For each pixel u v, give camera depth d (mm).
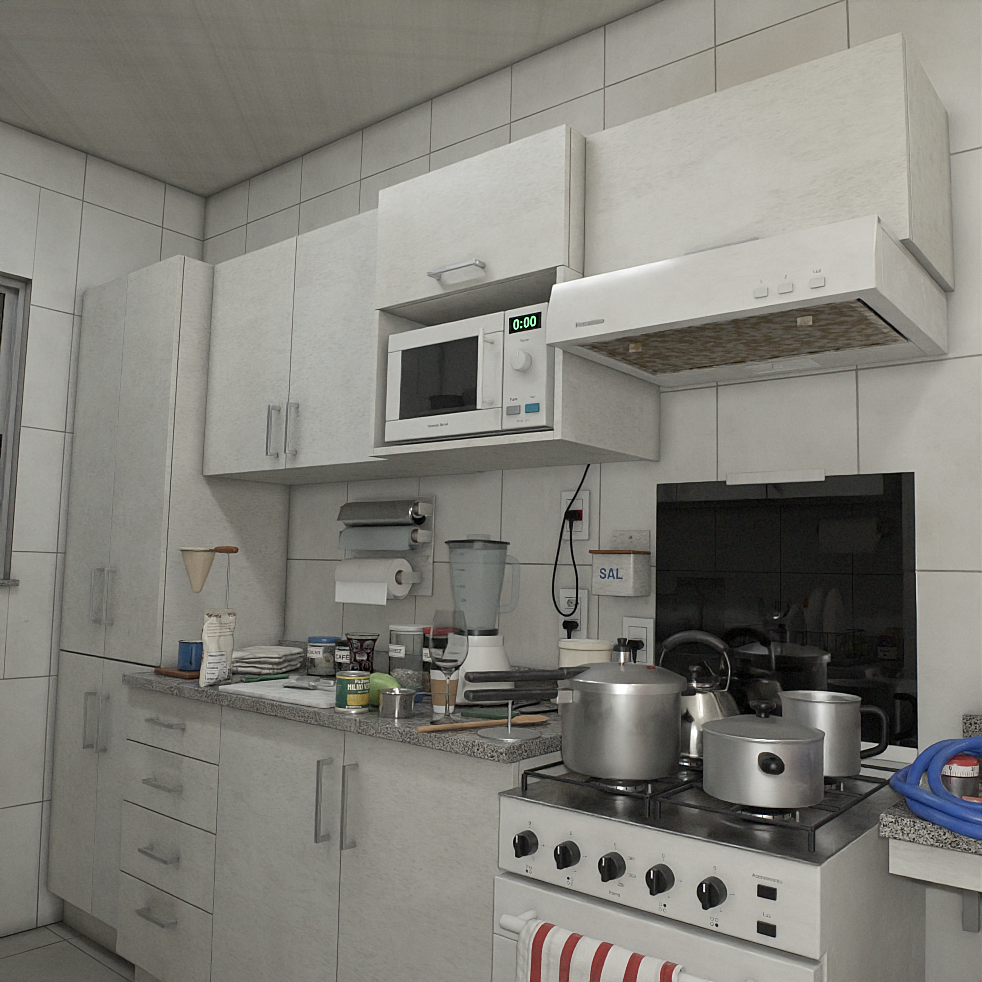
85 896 2641
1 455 2844
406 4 2176
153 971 2238
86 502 2834
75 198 2980
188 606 2583
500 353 1854
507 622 2275
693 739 1576
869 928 1277
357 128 2813
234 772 2086
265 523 2807
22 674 2787
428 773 1697
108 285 2868
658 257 1701
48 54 2414
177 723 2255
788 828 1270
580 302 1632
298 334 2395
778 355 1720
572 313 1635
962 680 1598
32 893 2777
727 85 2004
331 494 2757
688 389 2006
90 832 2650
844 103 1492
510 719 1679
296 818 1930
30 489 2830
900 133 1428
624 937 1276
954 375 1651
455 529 2416
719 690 1630
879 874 1321
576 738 1438
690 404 1998
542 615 2208
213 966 2078
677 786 1397
